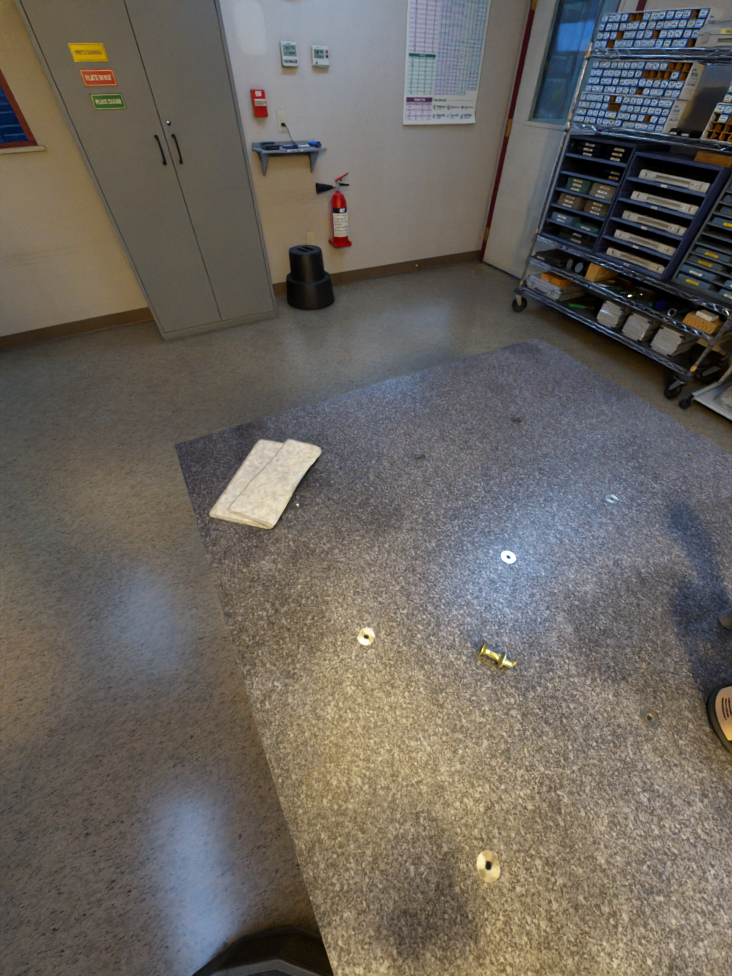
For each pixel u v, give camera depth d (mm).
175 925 834
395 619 439
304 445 622
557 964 267
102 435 1943
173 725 1098
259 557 490
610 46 1891
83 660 1209
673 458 639
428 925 280
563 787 338
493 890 293
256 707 375
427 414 701
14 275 2274
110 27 1556
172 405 2125
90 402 2133
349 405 713
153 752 1052
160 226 2152
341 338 2697
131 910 846
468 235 3694
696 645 426
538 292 2841
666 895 291
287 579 470
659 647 424
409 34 2378
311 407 707
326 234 3040
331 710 375
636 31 1748
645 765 350
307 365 2440
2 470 1764
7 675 1171
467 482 587
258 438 645
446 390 755
